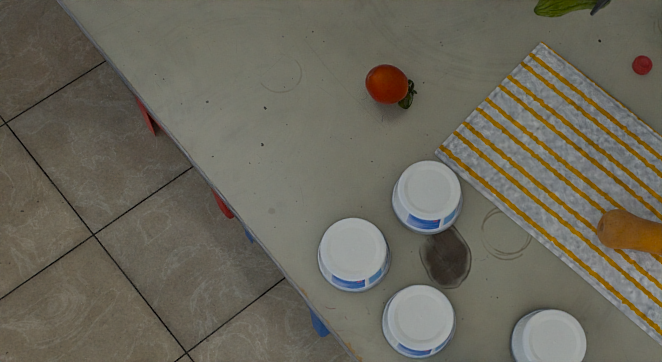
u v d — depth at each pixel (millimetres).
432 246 892
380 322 861
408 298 825
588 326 887
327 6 962
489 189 915
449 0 984
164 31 928
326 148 910
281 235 876
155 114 899
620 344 886
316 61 940
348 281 826
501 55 971
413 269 882
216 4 945
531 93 956
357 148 915
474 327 872
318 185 897
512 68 968
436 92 947
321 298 861
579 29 994
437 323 821
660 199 937
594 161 941
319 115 921
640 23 1007
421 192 860
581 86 967
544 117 949
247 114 911
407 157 919
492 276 891
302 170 900
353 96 933
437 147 927
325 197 894
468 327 871
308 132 913
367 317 861
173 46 924
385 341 856
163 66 915
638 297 899
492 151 929
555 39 986
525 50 977
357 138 918
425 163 868
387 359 851
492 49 972
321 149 909
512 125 941
